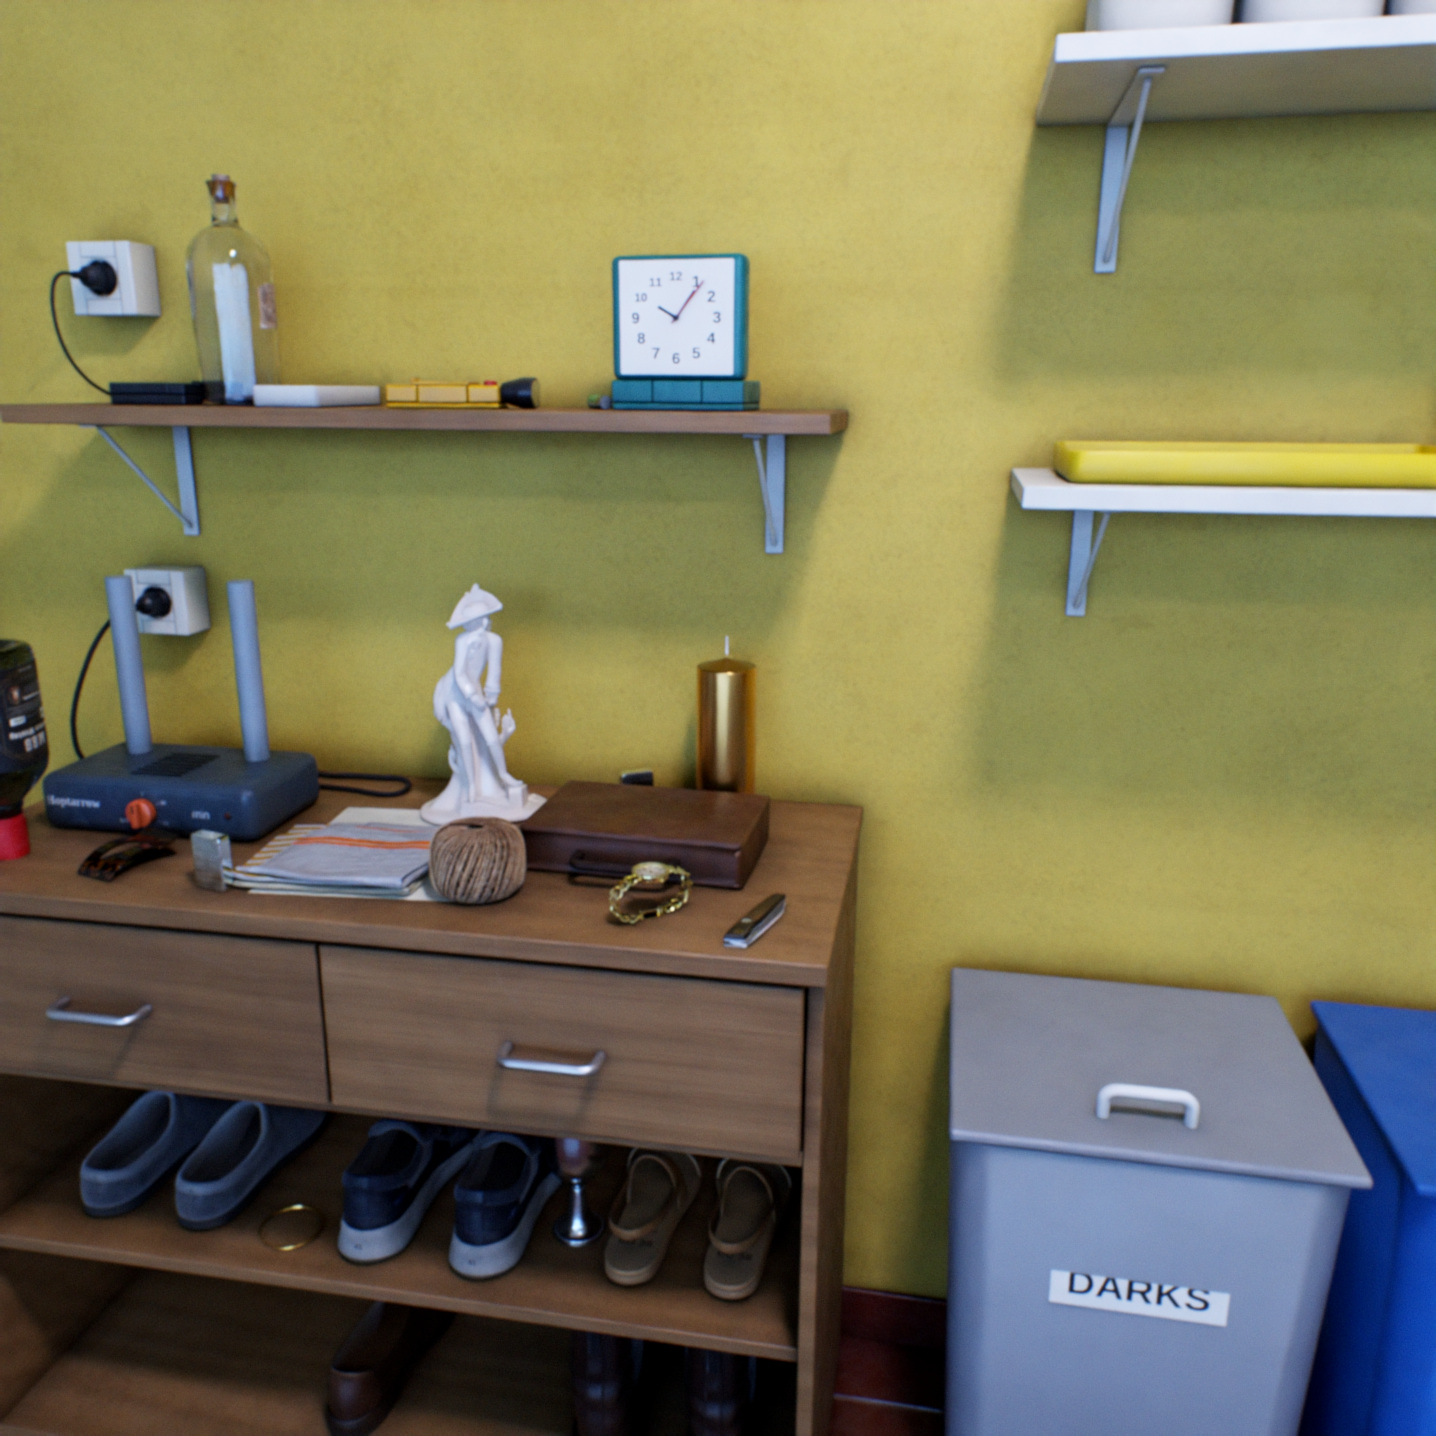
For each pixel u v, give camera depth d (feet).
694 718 4.845
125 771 4.448
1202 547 4.324
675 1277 4.295
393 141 4.484
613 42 4.257
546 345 4.572
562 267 4.487
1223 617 4.372
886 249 4.264
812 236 4.298
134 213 4.739
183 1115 4.905
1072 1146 3.673
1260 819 4.533
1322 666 4.353
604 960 3.574
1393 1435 3.810
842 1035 4.451
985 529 4.447
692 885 3.994
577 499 4.703
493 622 4.899
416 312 4.632
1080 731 4.572
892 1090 5.108
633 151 4.337
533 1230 4.529
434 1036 3.776
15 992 4.037
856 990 5.020
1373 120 3.900
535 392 4.220
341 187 4.563
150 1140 4.981
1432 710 4.323
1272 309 4.089
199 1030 3.938
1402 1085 3.998
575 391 4.596
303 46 4.457
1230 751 4.489
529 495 4.735
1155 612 4.411
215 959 3.855
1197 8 3.239
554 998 3.661
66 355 4.519
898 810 4.786
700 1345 4.048
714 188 4.318
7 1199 4.650
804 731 4.774
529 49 4.314
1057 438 4.320
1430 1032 4.327
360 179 4.542
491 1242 4.272
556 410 4.062
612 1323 4.092
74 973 3.972
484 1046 3.752
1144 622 4.427
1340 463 3.481
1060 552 4.418
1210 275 4.097
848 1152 5.224
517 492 4.741
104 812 4.394
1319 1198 3.586
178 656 5.208
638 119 4.306
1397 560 4.217
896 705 4.678
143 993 3.941
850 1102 5.160
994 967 4.881
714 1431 4.277
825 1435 4.698
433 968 3.713
